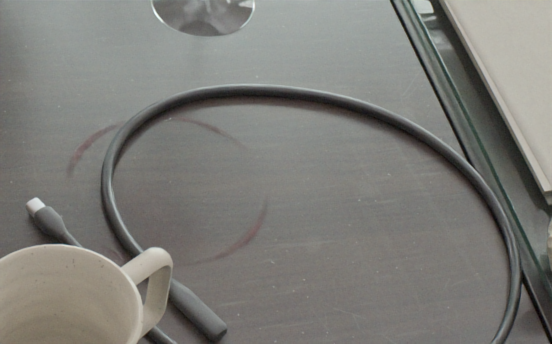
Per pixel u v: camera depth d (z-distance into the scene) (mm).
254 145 905
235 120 920
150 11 991
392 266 837
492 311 813
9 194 872
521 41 953
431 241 851
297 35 977
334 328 805
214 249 845
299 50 967
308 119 921
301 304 817
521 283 821
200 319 797
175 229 855
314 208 868
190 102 930
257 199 873
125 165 890
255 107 928
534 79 927
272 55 963
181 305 805
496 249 847
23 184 878
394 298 820
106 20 983
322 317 810
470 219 863
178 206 868
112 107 925
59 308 746
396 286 827
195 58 959
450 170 892
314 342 798
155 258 730
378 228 858
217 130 913
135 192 875
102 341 748
